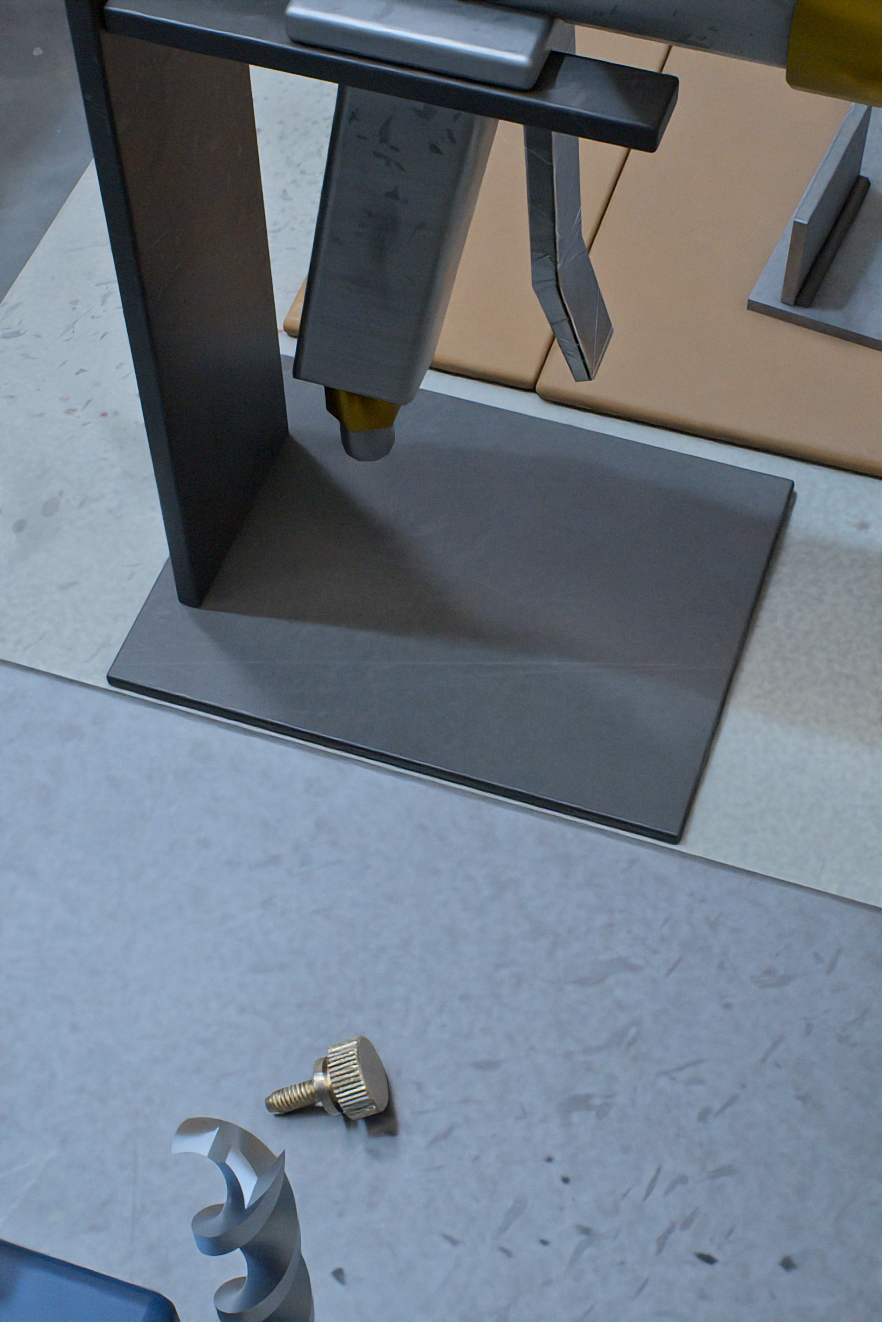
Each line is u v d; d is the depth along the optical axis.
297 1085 0.332
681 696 0.507
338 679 0.511
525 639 0.517
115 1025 0.344
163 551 0.538
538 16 0.367
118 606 0.528
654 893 0.357
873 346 0.568
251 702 0.507
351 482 0.546
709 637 0.517
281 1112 0.333
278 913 0.356
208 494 0.506
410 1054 0.341
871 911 0.355
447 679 0.511
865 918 0.354
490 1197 0.327
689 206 0.600
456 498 0.542
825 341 0.570
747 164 0.609
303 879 0.359
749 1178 0.329
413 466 0.549
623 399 0.559
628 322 0.574
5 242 1.646
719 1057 0.340
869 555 0.536
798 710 0.510
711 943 0.352
